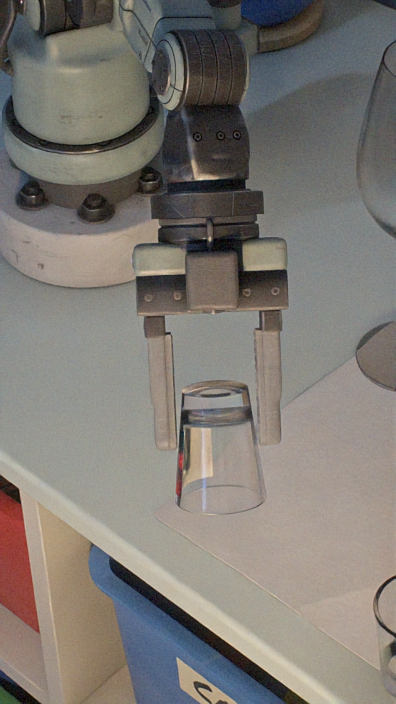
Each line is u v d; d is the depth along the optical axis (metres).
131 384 1.093
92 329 1.135
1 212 1.159
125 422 1.068
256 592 0.962
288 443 1.048
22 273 1.181
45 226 1.144
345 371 1.095
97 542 1.013
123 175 1.131
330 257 1.184
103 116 1.105
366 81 1.348
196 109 0.837
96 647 1.237
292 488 1.020
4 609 1.323
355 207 1.226
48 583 1.149
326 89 1.341
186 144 0.831
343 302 1.148
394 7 1.453
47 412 1.076
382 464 1.033
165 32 0.854
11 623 1.313
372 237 1.199
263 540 0.990
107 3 0.901
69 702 1.244
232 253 0.823
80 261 1.149
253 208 0.838
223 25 1.235
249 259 0.840
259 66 1.368
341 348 1.113
